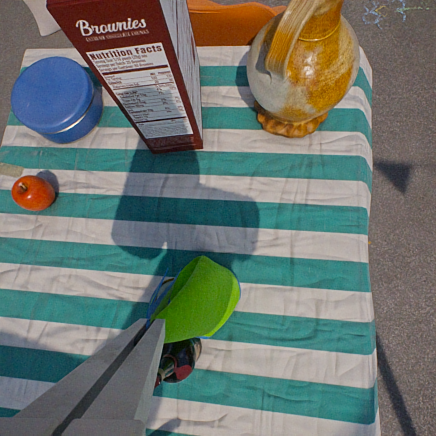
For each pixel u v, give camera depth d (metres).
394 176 1.197
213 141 0.503
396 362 1.044
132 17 0.247
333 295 0.426
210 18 0.536
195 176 0.492
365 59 0.540
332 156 0.474
